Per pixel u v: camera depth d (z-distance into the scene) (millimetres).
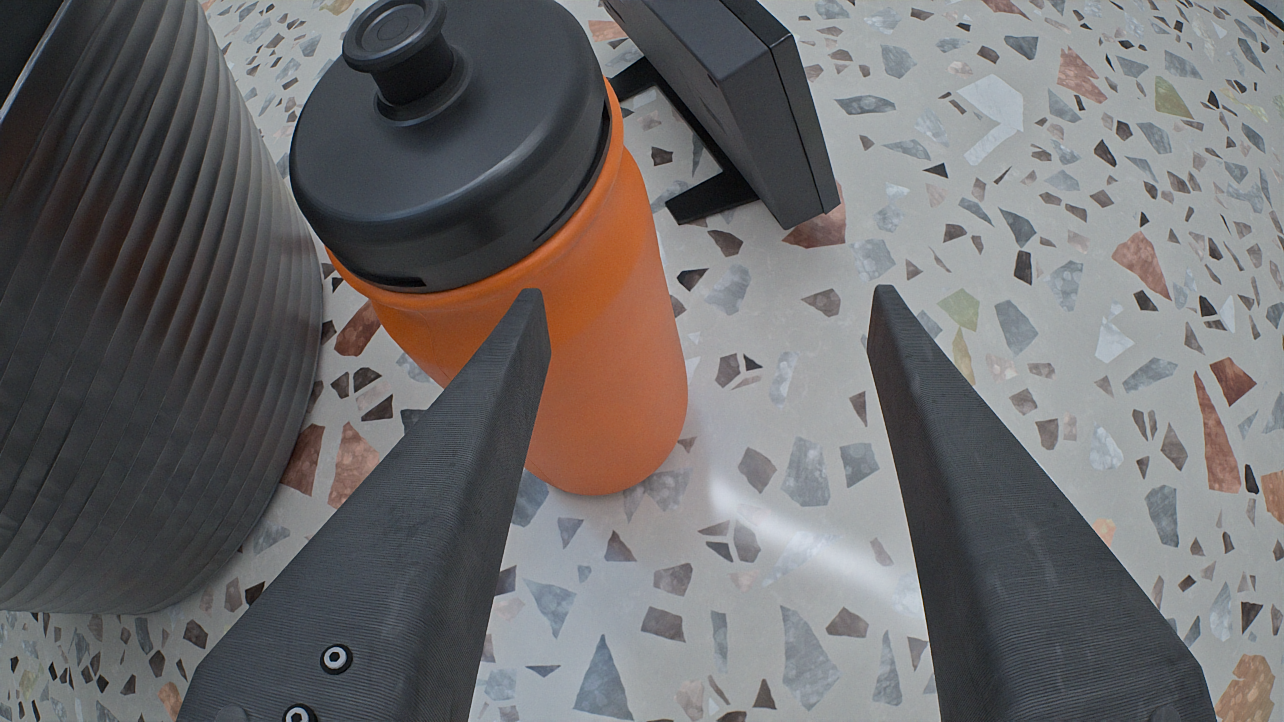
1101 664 56
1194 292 264
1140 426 249
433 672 70
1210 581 218
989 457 83
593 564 271
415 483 87
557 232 134
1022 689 57
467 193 115
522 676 258
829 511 263
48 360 142
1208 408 244
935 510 84
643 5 221
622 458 233
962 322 281
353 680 63
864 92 333
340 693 62
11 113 103
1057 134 308
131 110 155
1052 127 310
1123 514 239
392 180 119
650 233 170
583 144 126
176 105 180
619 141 141
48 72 112
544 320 127
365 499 85
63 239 136
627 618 261
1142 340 262
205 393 223
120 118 150
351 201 119
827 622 248
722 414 284
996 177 304
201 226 205
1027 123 312
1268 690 189
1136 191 289
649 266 173
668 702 247
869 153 318
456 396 101
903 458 100
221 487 250
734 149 266
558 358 161
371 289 137
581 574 270
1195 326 259
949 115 320
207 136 205
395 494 85
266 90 419
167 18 169
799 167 251
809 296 296
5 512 141
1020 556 69
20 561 158
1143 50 322
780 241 308
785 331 293
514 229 124
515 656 262
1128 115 306
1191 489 234
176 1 177
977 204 300
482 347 111
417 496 85
